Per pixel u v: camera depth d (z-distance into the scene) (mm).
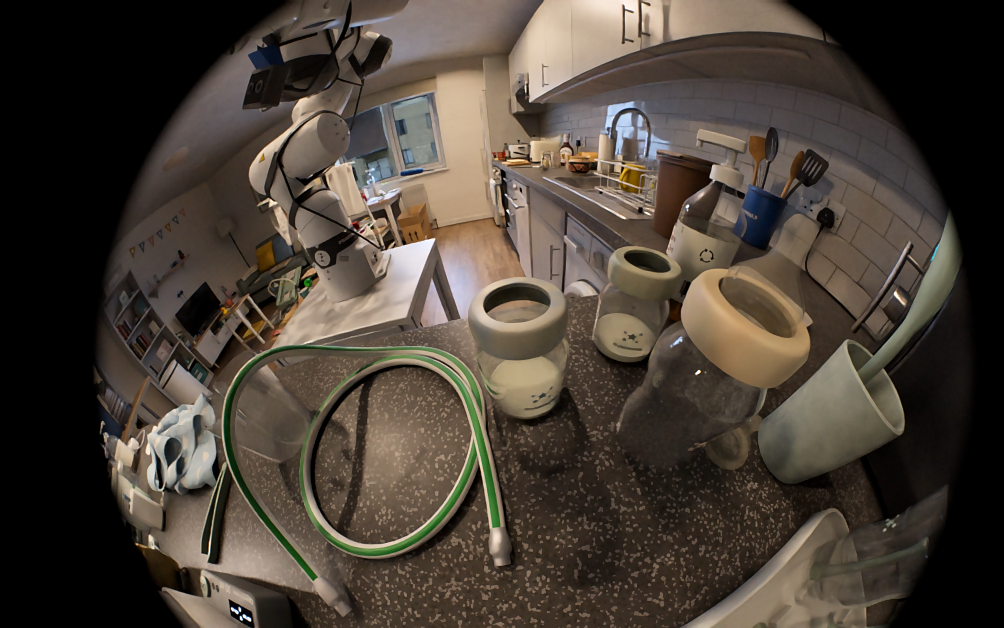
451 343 241
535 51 807
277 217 686
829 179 223
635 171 599
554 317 120
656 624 84
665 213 397
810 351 218
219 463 130
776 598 68
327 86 107
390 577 106
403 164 2395
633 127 846
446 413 189
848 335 241
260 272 2149
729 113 389
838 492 102
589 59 506
